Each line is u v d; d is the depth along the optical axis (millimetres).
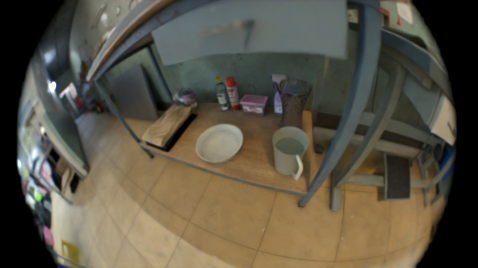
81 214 655
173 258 501
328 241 439
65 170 951
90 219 634
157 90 1319
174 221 660
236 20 155
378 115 269
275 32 152
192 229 621
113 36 186
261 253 490
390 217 341
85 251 356
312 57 614
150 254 507
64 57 1343
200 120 918
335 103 744
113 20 678
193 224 641
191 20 169
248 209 660
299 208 603
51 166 753
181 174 887
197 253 523
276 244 507
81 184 971
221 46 196
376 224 371
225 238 570
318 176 372
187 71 1007
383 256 205
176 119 852
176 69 1024
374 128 293
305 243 472
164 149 780
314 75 686
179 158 720
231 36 178
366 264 243
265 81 854
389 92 198
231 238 567
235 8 140
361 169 627
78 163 944
